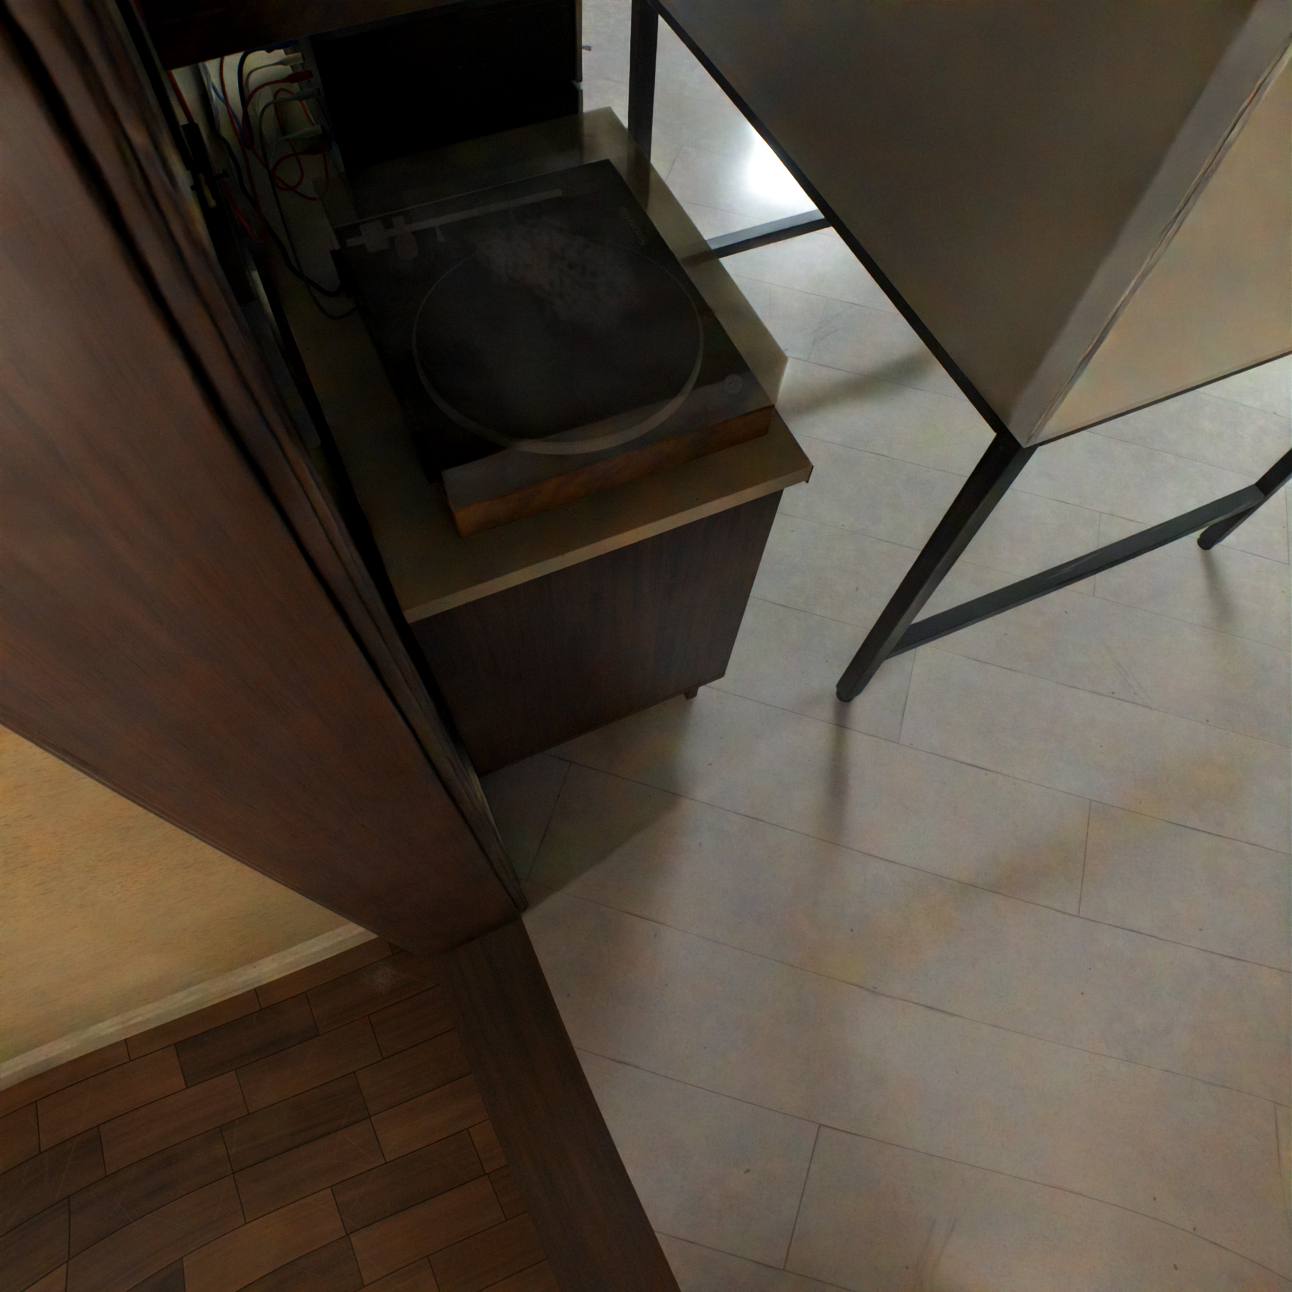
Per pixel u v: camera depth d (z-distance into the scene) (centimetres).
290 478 36.7
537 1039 138.2
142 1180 125.6
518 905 139.9
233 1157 127.7
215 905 101.7
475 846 95.3
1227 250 73.7
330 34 94.7
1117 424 201.7
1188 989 145.4
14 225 22.4
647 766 159.4
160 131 27.7
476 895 116.4
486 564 93.6
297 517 38.8
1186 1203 130.5
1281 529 190.5
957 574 181.2
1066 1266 126.1
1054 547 185.4
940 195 90.3
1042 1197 130.1
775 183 234.8
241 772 55.9
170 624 40.0
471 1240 124.5
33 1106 129.2
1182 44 60.3
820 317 213.0
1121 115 67.4
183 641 41.5
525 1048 137.5
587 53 258.5
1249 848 157.2
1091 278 76.6
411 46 98.7
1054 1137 134.2
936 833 156.3
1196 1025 142.6
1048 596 179.8
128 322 26.5
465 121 109.4
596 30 264.5
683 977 143.5
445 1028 138.3
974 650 173.4
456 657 106.9
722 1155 131.7
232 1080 132.7
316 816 67.9
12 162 21.1
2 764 58.3
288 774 59.2
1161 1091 137.7
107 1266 121.3
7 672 37.7
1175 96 62.4
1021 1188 130.6
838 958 145.9
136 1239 122.5
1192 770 163.8
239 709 49.1
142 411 29.5
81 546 33.5
